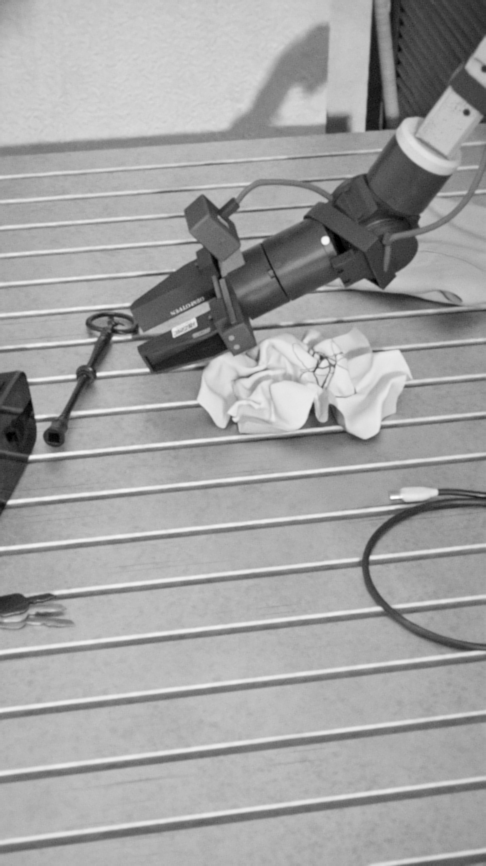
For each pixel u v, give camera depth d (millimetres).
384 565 1260
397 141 1370
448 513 1314
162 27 2405
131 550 1271
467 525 1301
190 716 1126
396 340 1526
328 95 3364
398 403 1441
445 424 1415
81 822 1048
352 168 1820
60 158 1833
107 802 1062
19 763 1089
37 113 2444
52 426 1365
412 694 1145
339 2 3259
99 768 1095
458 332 1539
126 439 1392
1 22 2360
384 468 1370
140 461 1367
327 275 1427
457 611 1217
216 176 1800
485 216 1725
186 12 2399
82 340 1522
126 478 1347
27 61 2398
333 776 1082
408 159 1363
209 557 1265
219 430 1405
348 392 1428
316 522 1314
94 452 1379
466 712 1132
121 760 1095
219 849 1031
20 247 1665
